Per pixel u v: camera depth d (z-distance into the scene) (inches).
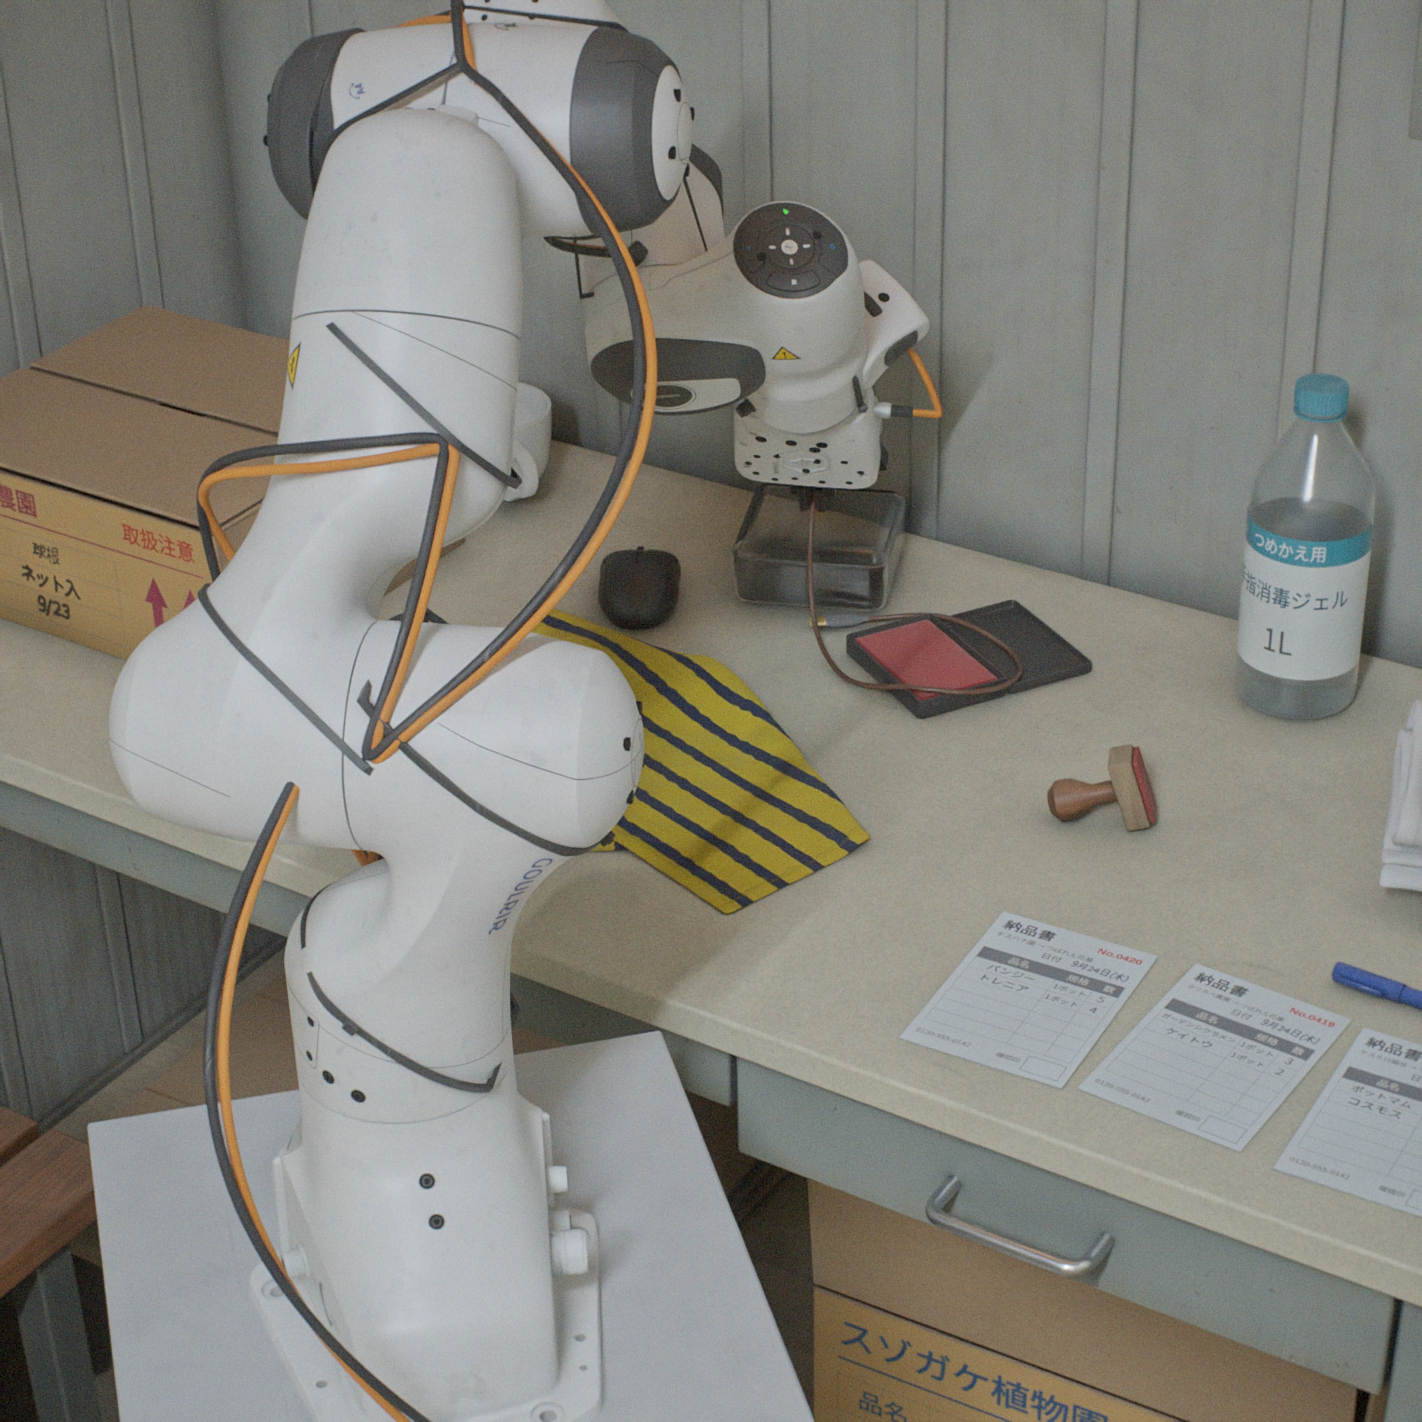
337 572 53.00
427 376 52.75
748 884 73.35
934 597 86.30
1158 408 83.97
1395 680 81.49
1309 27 75.94
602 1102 65.67
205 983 111.12
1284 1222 61.85
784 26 85.12
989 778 77.53
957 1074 66.56
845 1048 67.51
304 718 52.43
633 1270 60.76
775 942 71.25
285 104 57.13
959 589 86.69
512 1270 56.52
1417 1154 63.56
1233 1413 74.20
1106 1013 68.34
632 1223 62.06
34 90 90.94
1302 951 70.37
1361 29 75.31
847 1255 78.89
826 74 85.07
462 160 53.47
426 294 52.80
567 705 52.16
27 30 89.97
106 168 94.70
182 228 98.68
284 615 52.73
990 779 77.49
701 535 90.10
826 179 86.75
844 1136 68.70
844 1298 80.26
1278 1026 67.73
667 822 75.85
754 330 71.00
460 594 87.14
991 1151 66.26
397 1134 56.54
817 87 85.45
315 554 52.67
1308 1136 64.21
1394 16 74.65
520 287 54.61
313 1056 56.44
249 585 53.04
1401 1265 60.57
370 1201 56.71
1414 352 78.66
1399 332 78.64
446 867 53.07
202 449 83.69
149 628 82.87
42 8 90.26
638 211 56.82
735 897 72.86
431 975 54.69
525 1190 57.68
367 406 52.64
